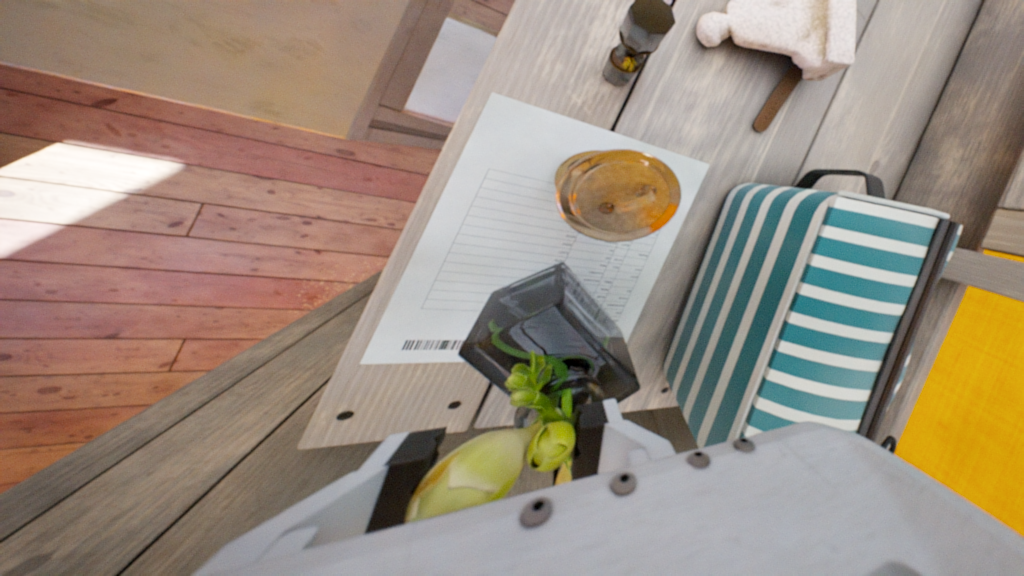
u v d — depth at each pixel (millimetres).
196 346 705
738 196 221
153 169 634
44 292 605
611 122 199
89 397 652
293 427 199
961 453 304
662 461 70
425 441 81
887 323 145
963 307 347
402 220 826
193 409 194
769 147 259
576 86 186
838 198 146
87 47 148
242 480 166
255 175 700
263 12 169
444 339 179
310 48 179
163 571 130
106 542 133
